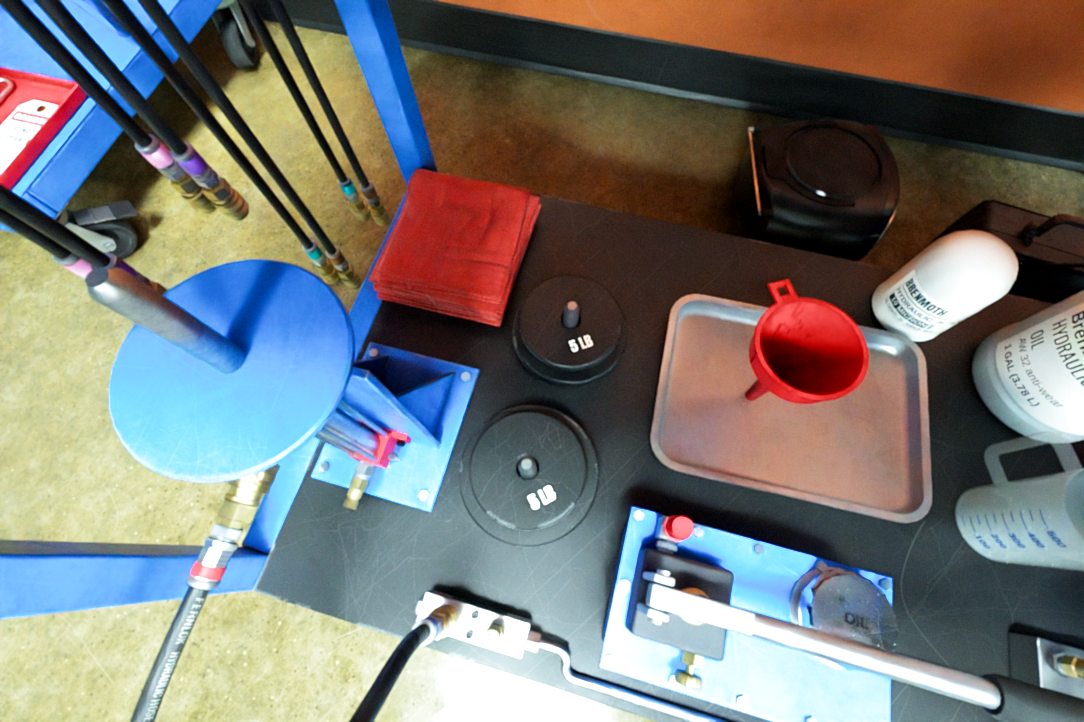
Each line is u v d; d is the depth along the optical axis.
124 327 0.841
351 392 0.408
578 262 0.680
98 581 0.347
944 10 0.779
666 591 0.352
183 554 0.424
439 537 0.551
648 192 0.934
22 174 0.717
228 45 0.992
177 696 0.643
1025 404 0.552
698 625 0.388
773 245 0.687
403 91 0.585
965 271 0.524
